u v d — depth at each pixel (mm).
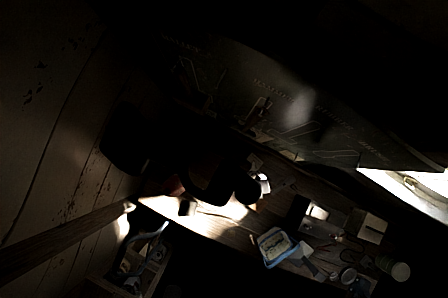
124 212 974
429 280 1351
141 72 674
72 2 298
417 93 248
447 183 675
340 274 1054
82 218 685
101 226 746
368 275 1078
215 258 1920
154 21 276
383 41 208
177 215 1047
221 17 243
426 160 251
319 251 1069
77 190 613
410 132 250
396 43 200
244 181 500
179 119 677
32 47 277
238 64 305
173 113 669
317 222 822
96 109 534
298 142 566
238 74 341
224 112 673
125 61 549
